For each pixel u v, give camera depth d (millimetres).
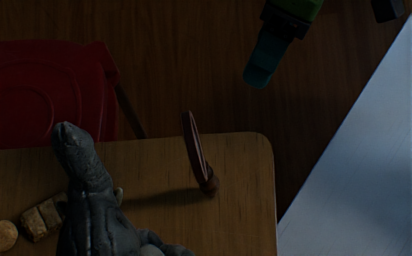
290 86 2033
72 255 935
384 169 1237
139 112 2065
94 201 958
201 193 1168
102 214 949
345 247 1204
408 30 1313
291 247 1215
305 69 2043
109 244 935
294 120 1999
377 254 1193
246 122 2015
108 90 1656
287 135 1988
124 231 956
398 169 1234
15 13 2223
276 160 1969
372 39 2047
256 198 1154
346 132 1267
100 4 2195
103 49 1595
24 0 2234
